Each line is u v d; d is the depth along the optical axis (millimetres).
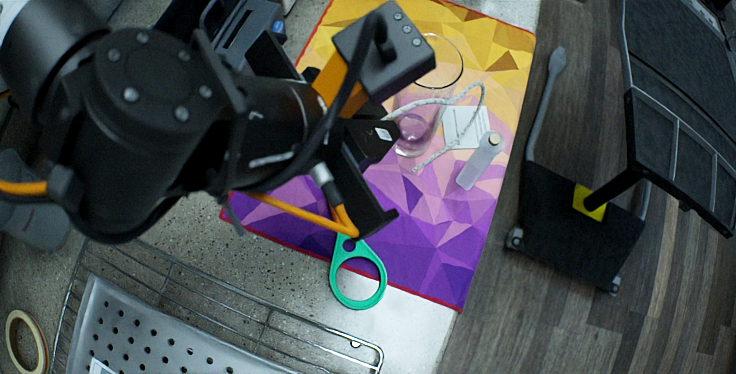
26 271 469
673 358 1269
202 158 203
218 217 506
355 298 481
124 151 146
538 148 1542
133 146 146
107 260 484
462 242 501
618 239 1287
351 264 492
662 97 798
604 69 1673
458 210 514
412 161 532
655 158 749
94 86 136
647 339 1308
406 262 494
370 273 489
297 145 234
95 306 432
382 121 341
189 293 476
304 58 577
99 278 431
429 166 531
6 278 461
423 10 608
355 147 279
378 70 235
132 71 148
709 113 770
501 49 590
